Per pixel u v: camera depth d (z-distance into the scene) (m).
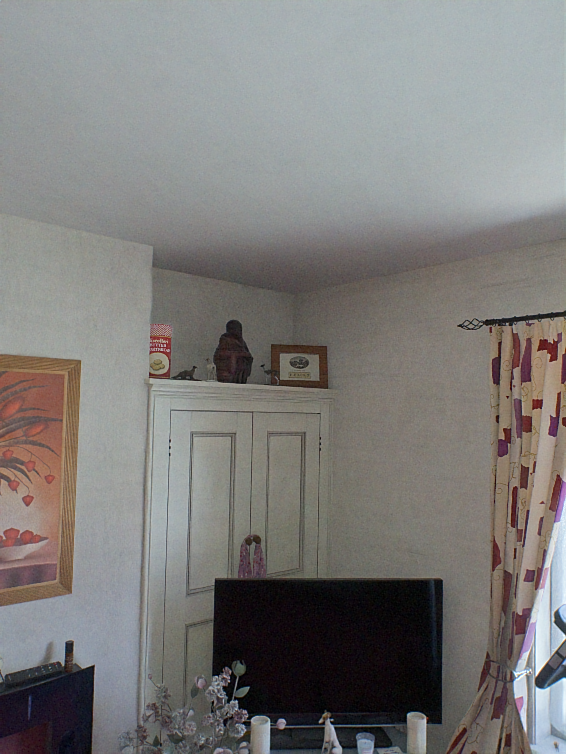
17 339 2.361
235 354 3.086
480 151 1.709
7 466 2.306
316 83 1.376
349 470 3.360
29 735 2.316
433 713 2.647
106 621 2.566
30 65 1.327
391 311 3.191
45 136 1.671
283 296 3.739
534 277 2.600
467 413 2.814
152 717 2.397
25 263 2.388
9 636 2.311
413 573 2.999
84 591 2.507
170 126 1.597
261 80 1.368
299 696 2.615
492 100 1.434
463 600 2.780
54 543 2.414
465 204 2.136
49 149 1.754
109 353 2.608
